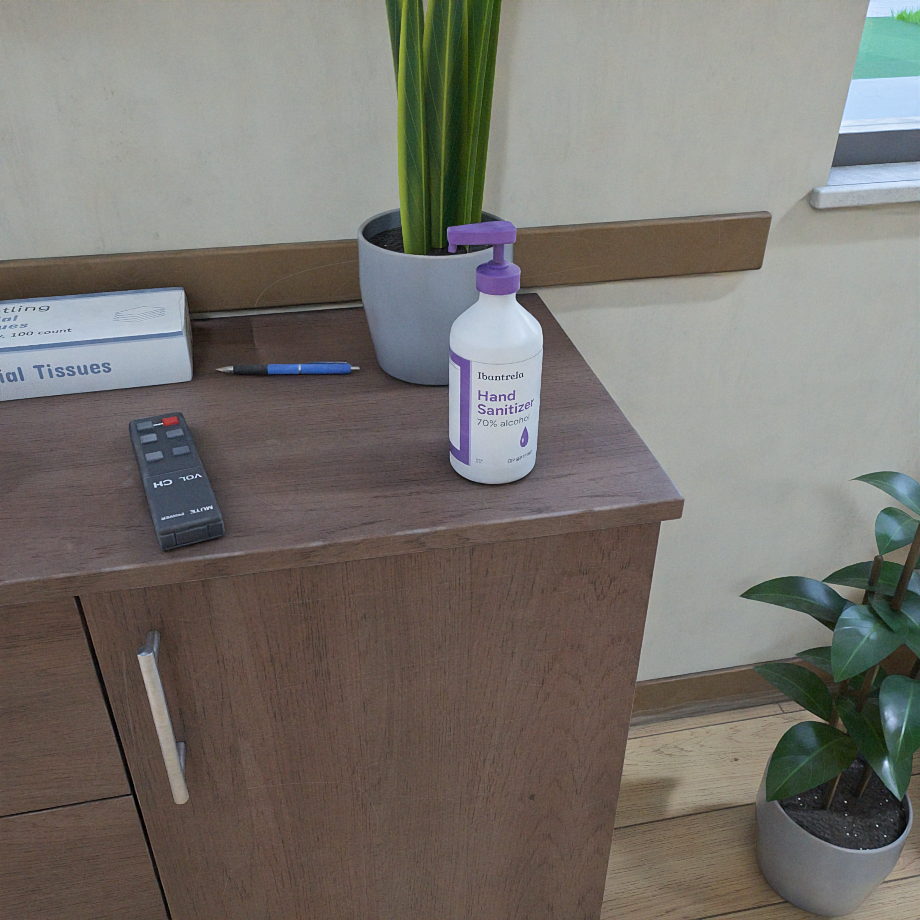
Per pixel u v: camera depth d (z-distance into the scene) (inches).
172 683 28.89
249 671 29.29
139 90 34.59
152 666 26.15
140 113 35.01
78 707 28.62
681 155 40.37
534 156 39.03
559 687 32.79
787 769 43.11
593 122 38.77
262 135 36.32
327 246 38.65
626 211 41.25
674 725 60.84
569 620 31.05
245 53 34.64
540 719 33.52
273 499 28.35
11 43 32.97
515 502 28.27
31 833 31.20
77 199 36.21
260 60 34.87
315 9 34.33
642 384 46.53
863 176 43.83
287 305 39.70
